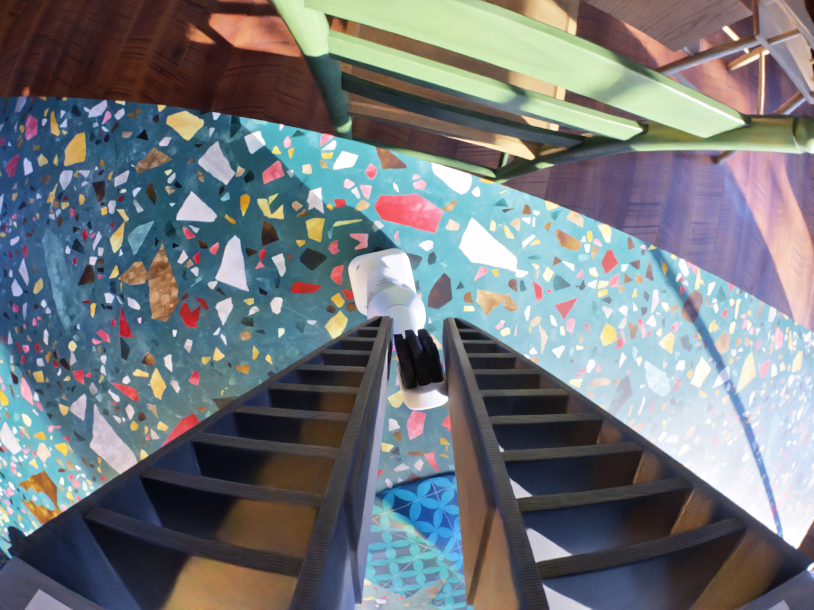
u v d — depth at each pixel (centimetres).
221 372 35.9
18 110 29.3
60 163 31.3
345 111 65.1
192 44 101.4
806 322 137.4
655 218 121.5
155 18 98.0
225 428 6.0
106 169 32.1
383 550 39.9
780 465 46.1
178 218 33.6
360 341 10.2
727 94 117.0
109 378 35.0
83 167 31.7
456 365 8.7
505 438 6.1
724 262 126.7
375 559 40.0
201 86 104.2
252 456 5.2
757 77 116.8
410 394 10.0
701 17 54.4
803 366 43.3
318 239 35.0
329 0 22.9
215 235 34.1
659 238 122.7
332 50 36.5
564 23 66.2
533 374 8.0
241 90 105.7
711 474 43.5
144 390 35.5
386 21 24.1
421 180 34.9
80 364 34.5
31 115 29.8
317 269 35.3
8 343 33.2
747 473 44.8
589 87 25.6
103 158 31.9
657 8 59.7
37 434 35.1
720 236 125.0
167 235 33.7
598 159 117.1
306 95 107.8
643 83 22.1
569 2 65.5
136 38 98.5
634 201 120.1
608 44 111.4
